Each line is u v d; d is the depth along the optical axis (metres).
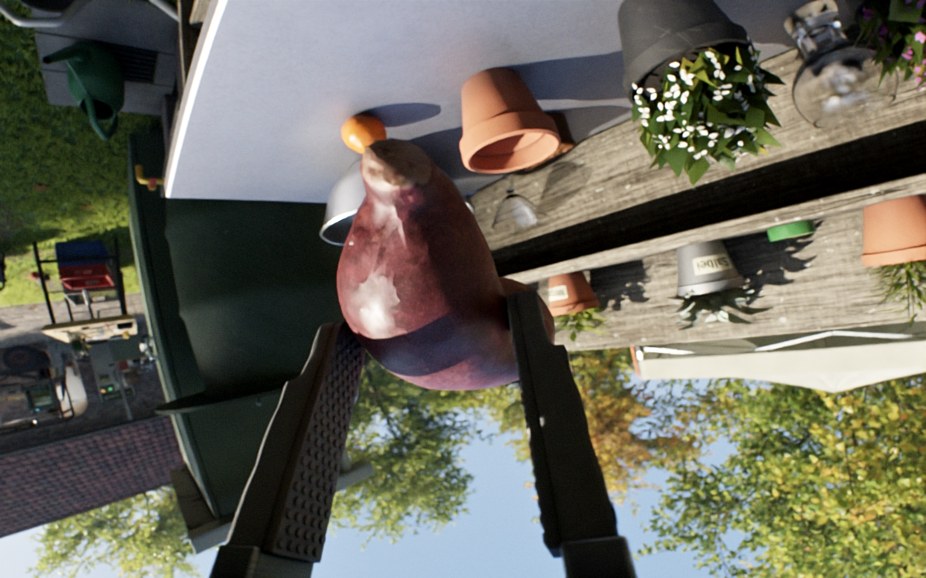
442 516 22.145
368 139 0.444
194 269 0.945
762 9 0.335
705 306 0.458
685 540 10.968
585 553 0.066
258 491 0.093
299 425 0.110
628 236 0.642
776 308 0.502
